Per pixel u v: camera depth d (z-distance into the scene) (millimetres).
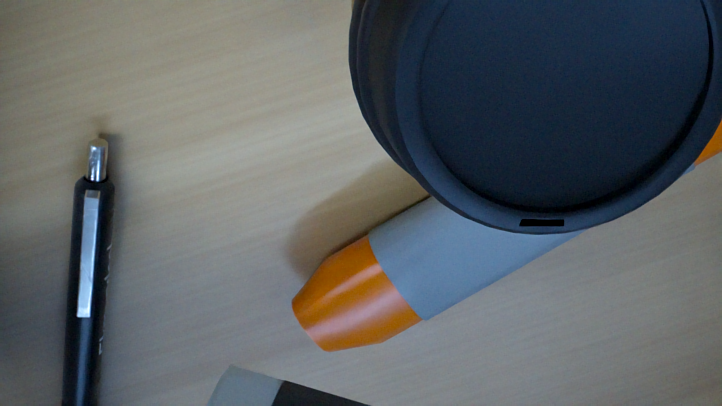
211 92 264
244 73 263
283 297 305
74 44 250
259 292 302
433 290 287
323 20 259
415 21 147
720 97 164
